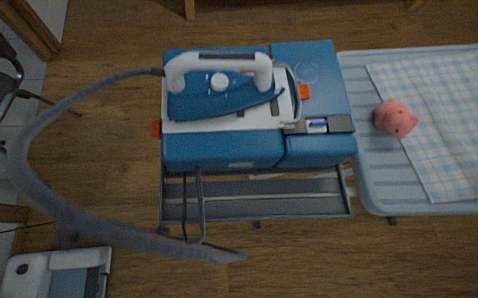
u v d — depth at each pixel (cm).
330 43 60.9
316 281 131.1
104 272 121.6
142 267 132.4
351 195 61.8
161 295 128.3
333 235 138.5
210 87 50.2
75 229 17.5
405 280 132.1
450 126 62.9
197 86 50.3
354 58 70.7
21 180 18.4
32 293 108.6
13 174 19.0
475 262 135.6
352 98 66.4
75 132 157.6
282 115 53.8
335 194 61.8
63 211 16.8
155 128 59.8
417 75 67.9
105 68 174.0
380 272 133.1
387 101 65.8
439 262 135.2
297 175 149.4
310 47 60.4
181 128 52.5
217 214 59.2
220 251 135.1
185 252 22.7
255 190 61.2
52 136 156.6
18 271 109.3
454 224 141.6
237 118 53.4
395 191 58.3
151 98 166.4
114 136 156.9
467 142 62.1
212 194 60.8
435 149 61.6
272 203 60.2
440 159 60.7
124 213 141.3
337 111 54.7
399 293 130.2
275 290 129.5
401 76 68.5
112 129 158.5
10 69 172.6
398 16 191.1
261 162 54.9
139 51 179.2
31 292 108.5
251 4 195.1
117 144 155.1
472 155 59.8
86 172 149.1
